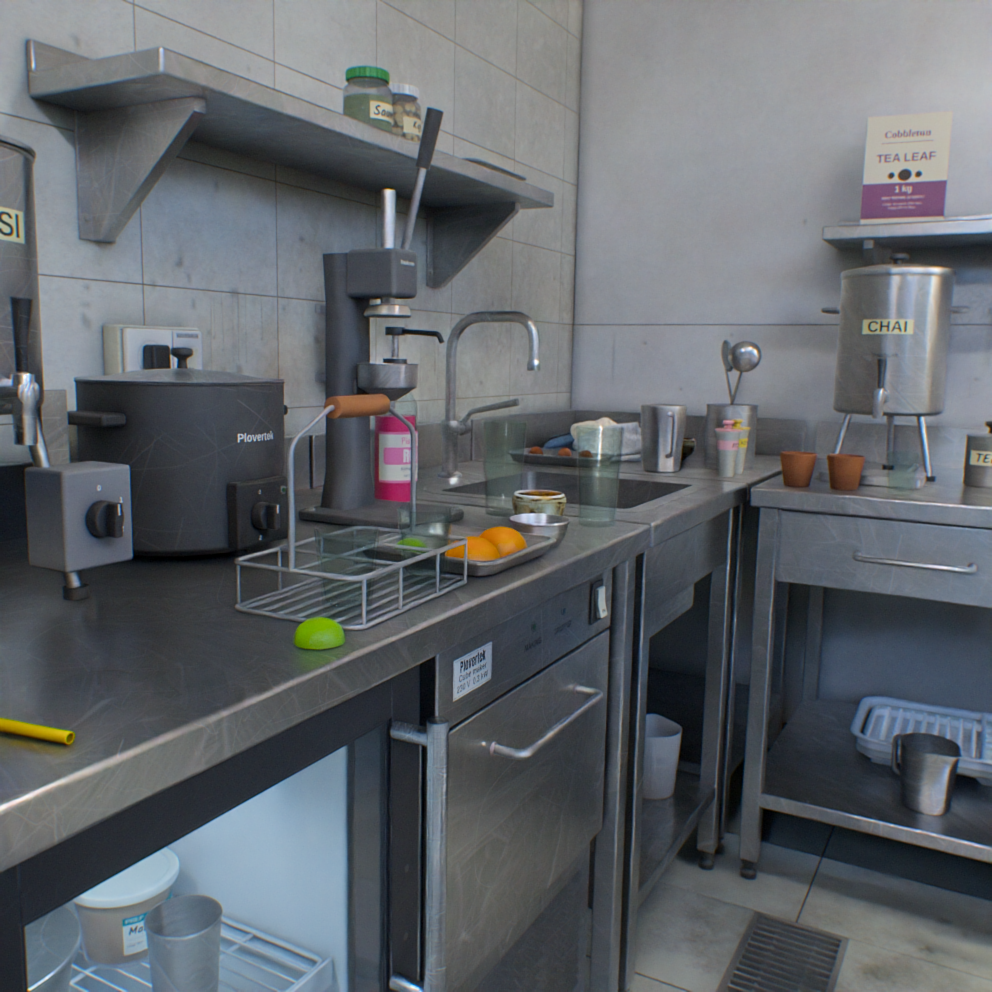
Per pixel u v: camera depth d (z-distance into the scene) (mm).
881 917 1891
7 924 575
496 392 2433
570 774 1338
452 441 1947
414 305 2071
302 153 1557
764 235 2516
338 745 856
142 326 1392
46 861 596
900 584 1801
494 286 2376
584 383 2818
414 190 1419
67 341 1324
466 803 1071
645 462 2128
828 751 2206
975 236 2112
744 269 2551
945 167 2155
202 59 1492
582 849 1405
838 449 2136
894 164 2197
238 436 1114
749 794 1995
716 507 1764
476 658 1061
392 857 952
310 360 1782
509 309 2456
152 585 1018
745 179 2523
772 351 2541
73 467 931
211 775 717
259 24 1593
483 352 2356
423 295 2099
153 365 1373
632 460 2347
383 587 1027
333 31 1760
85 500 920
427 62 2035
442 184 1815
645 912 1893
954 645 2405
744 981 1689
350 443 1440
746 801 2000
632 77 2640
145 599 960
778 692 2575
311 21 1705
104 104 1269
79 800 565
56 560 915
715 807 2027
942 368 2035
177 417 1076
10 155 841
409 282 1392
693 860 2093
